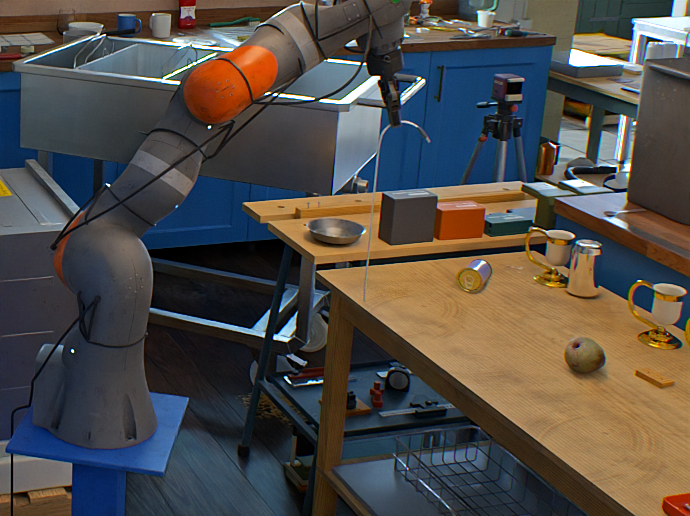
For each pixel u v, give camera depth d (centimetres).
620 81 515.6
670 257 271.0
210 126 250.3
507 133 392.3
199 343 439.0
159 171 242.4
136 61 444.9
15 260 301.1
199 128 250.2
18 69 403.8
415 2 572.4
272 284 434.8
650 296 280.0
